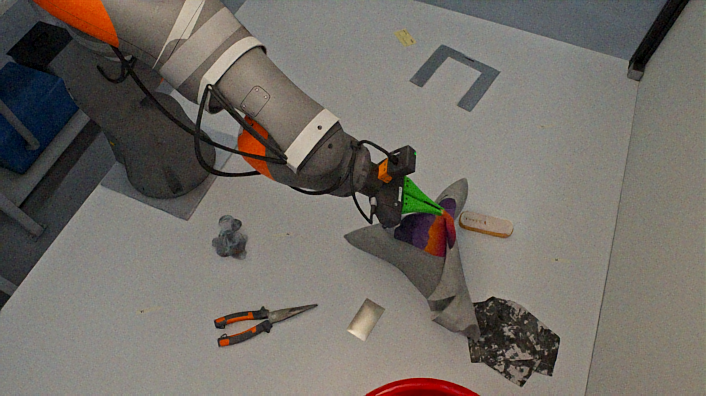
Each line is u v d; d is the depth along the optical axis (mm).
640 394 804
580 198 1279
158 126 1119
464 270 1180
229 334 1105
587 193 1286
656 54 1402
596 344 1077
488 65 1521
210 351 1086
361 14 1642
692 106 1017
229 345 1093
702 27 1111
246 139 736
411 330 1108
